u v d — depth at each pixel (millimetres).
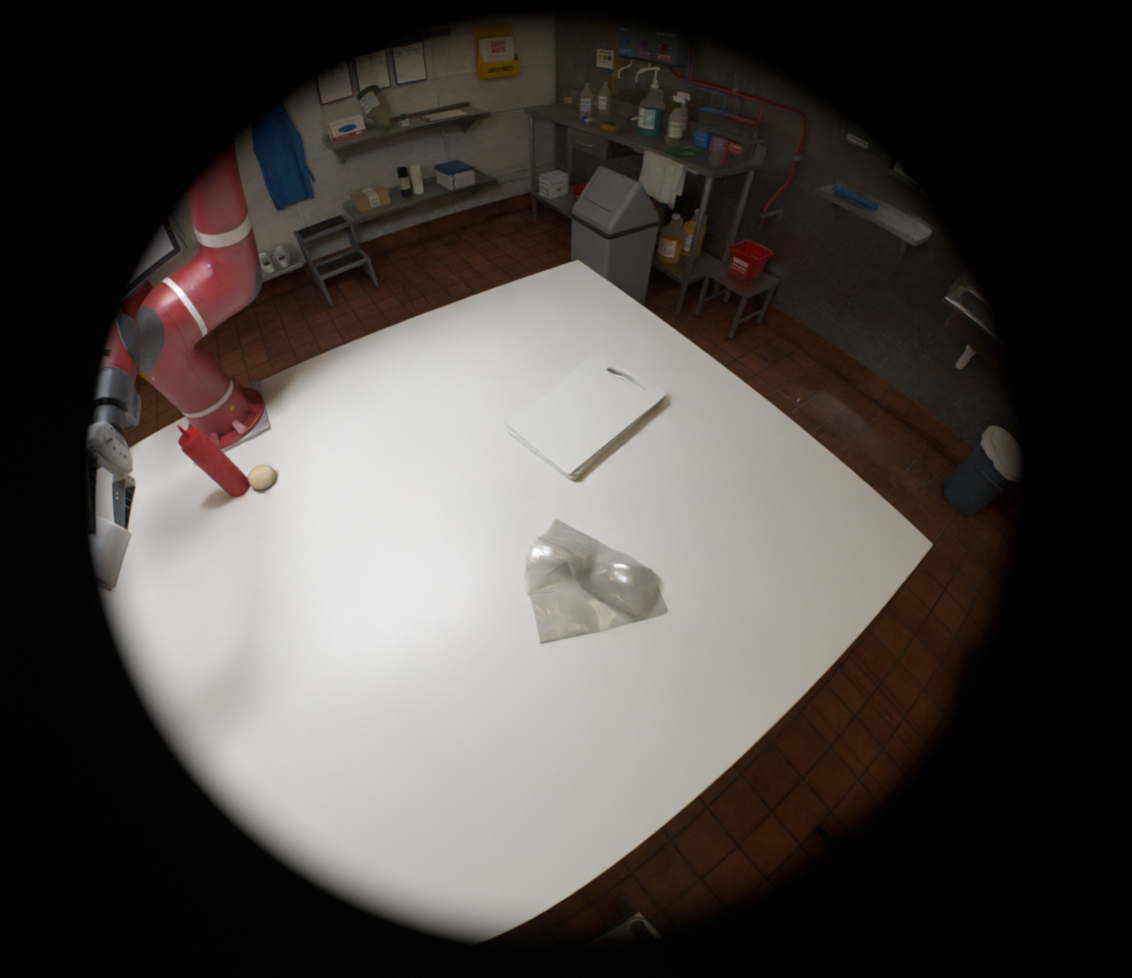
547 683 633
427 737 587
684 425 937
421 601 708
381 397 994
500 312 1191
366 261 2732
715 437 917
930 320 1772
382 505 819
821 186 1888
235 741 566
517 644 667
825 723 1326
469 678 637
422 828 517
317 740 577
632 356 1076
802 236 2127
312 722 592
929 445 2054
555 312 1190
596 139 2400
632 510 810
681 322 2632
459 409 969
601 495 830
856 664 1437
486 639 672
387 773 556
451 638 672
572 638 672
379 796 538
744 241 2304
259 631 671
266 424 932
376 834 509
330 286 2950
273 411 974
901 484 1906
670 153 2065
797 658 646
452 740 585
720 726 593
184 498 828
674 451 894
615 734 591
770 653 653
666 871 1097
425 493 835
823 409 2195
